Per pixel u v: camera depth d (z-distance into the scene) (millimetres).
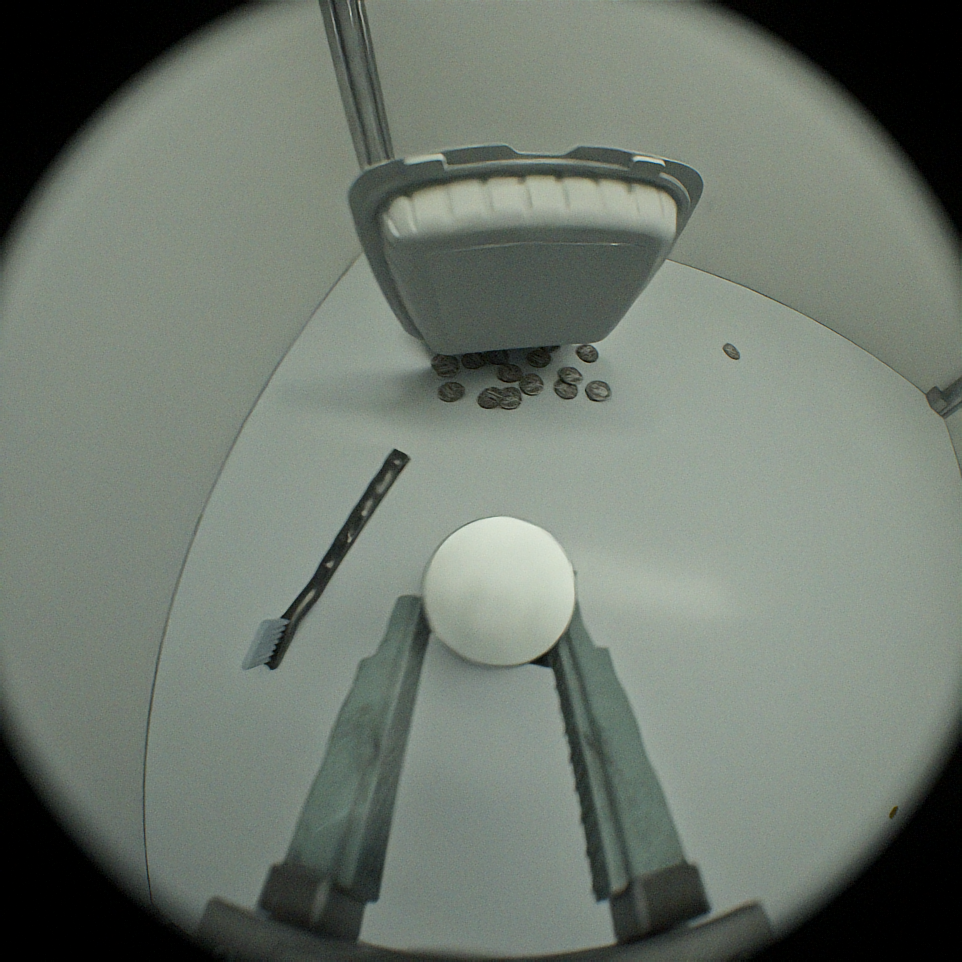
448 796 197
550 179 123
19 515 98
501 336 249
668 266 405
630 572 256
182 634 244
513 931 138
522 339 257
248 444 317
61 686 117
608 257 156
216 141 148
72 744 108
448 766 207
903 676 175
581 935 130
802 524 258
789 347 346
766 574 245
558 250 151
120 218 113
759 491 274
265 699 226
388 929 138
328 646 243
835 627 216
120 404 176
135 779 166
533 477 289
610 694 71
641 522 270
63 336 110
